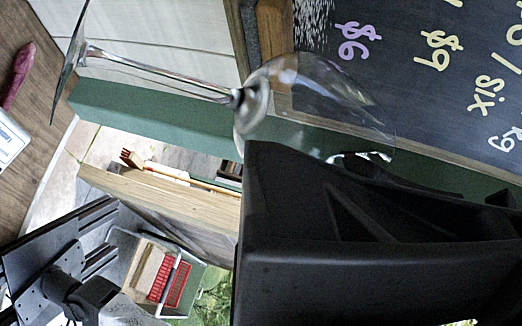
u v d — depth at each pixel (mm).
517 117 266
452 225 77
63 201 1819
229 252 3028
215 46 382
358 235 64
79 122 1810
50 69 479
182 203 1747
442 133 347
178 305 2834
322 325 53
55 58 482
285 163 106
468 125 315
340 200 79
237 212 1982
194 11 337
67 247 558
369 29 263
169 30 378
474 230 71
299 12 274
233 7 238
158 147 2817
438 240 76
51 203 1716
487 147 331
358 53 294
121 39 422
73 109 565
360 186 97
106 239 2330
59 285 484
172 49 412
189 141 517
